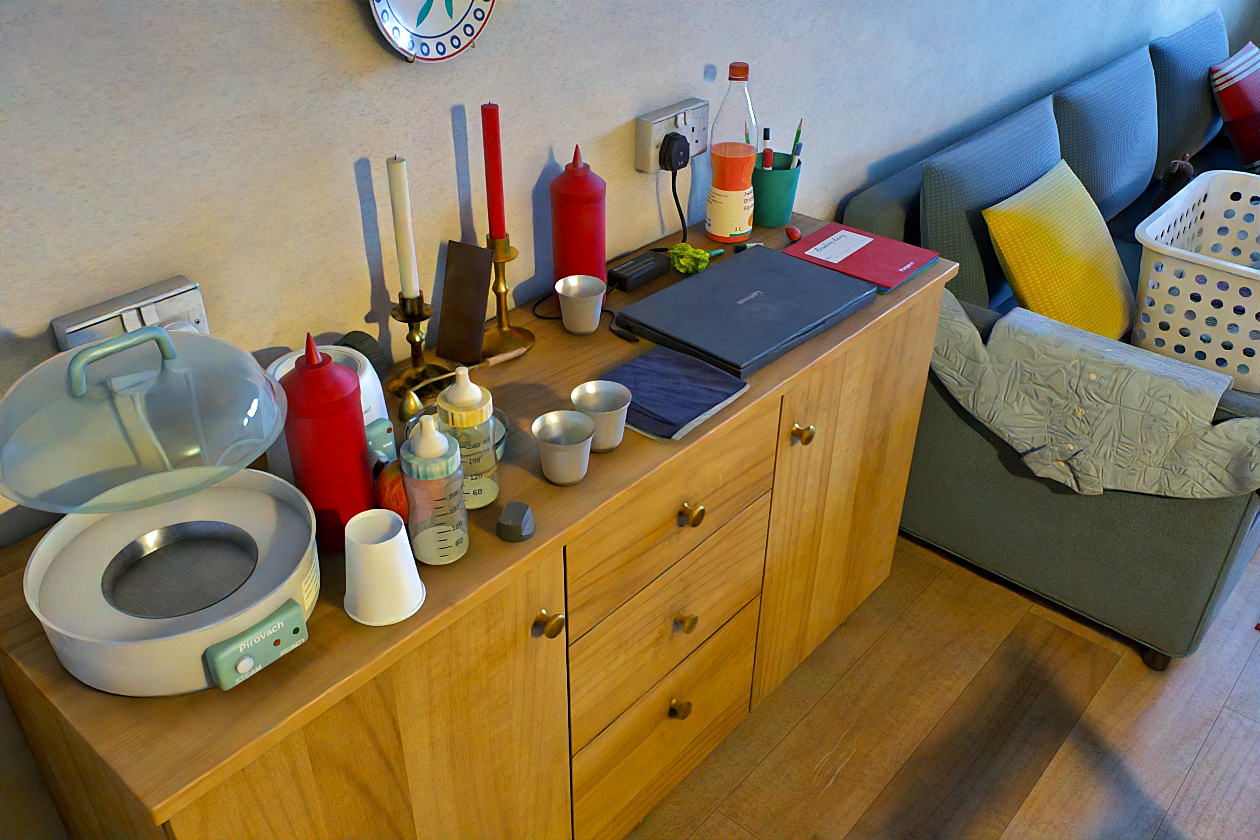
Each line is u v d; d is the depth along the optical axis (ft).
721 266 5.450
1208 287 6.761
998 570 7.240
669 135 5.461
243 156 3.854
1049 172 7.416
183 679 3.072
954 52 7.898
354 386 3.443
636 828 5.824
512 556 3.685
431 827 3.930
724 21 5.684
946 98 8.083
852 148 7.261
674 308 5.056
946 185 6.882
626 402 4.182
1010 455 6.814
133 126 3.514
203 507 3.584
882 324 5.256
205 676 3.097
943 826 5.860
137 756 2.960
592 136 5.230
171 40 3.505
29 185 3.337
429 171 4.533
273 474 3.972
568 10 4.799
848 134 7.148
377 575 3.318
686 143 5.500
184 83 3.591
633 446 4.250
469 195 4.758
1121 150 8.572
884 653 6.942
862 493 6.013
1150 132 8.995
